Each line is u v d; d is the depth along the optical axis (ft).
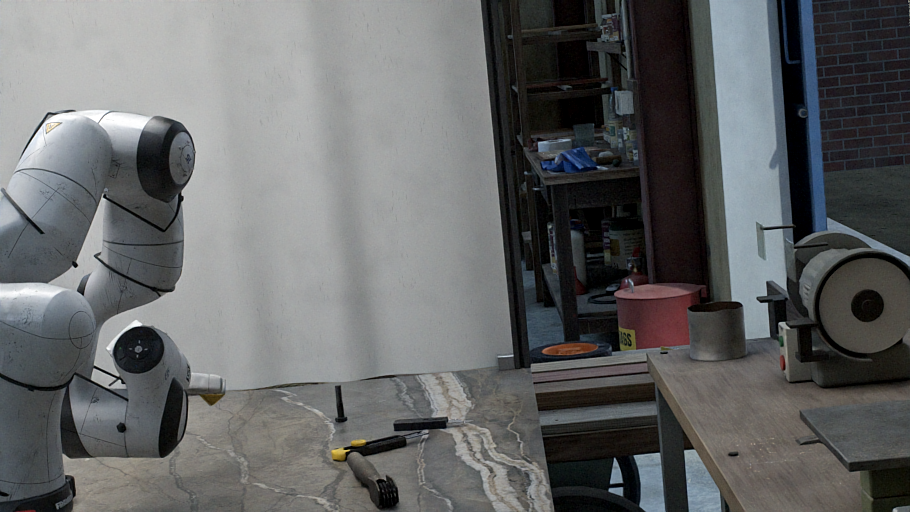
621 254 24.556
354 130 9.999
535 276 27.384
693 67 19.795
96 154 6.639
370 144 10.012
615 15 23.581
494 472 7.730
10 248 6.395
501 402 9.165
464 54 9.921
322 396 9.775
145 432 7.366
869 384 8.557
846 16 42.909
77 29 9.905
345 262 10.058
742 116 18.334
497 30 9.735
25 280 6.508
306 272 10.110
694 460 16.900
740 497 6.807
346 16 9.906
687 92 20.129
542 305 27.129
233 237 10.066
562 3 34.106
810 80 17.874
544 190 22.693
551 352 13.052
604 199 21.555
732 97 18.305
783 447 7.507
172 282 7.350
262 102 9.998
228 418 9.427
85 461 8.726
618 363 12.210
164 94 9.977
